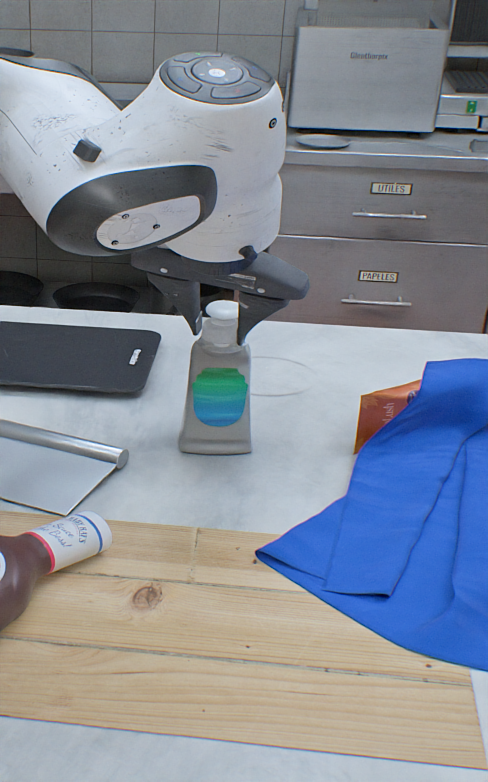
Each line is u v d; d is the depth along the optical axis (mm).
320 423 1093
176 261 876
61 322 1338
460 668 753
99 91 766
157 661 758
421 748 683
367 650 770
